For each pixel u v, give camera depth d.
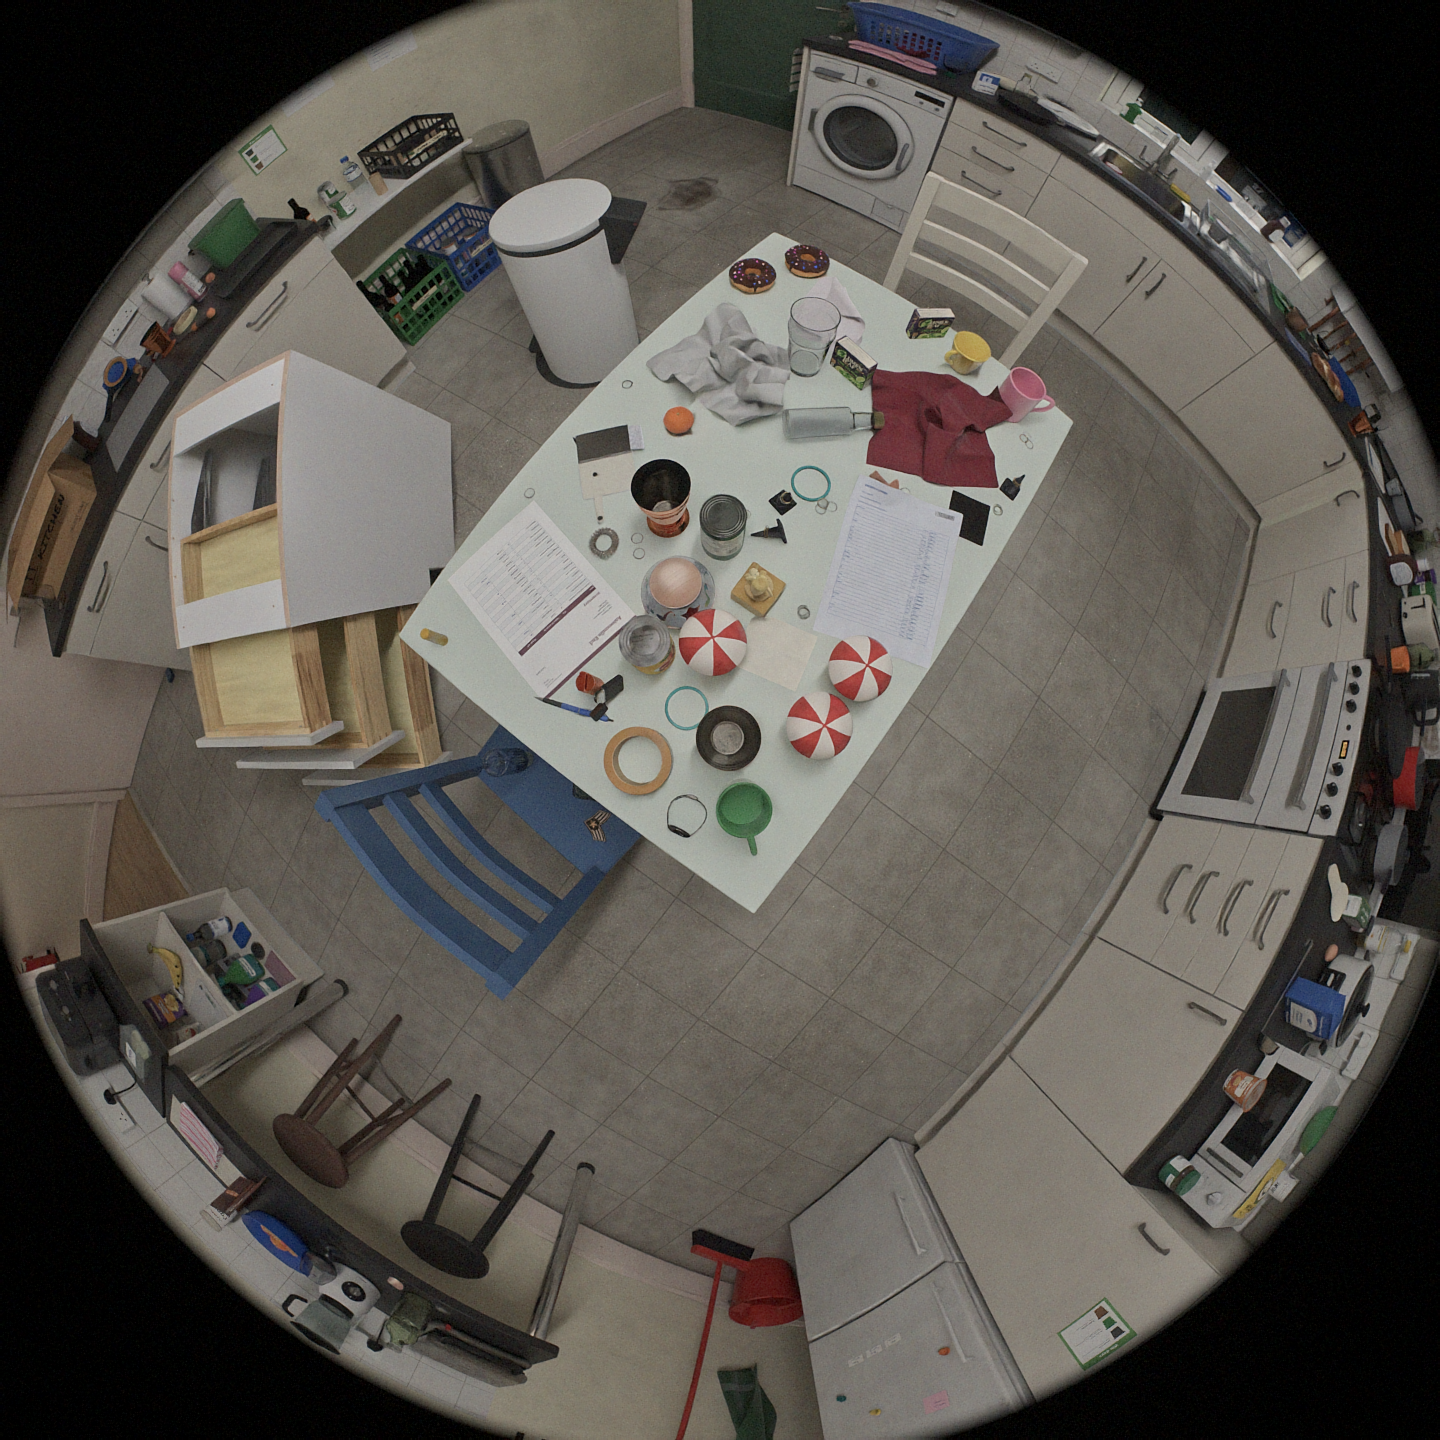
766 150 1.728
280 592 0.830
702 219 1.695
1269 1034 0.684
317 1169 0.884
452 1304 0.636
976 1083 1.511
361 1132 1.204
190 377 0.773
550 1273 0.955
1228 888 1.029
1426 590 0.645
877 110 1.066
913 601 0.871
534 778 1.144
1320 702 0.935
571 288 1.161
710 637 0.742
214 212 0.544
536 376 1.651
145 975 0.984
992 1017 1.579
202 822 1.565
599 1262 1.356
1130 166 0.828
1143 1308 0.296
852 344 0.817
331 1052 1.525
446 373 1.650
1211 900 1.068
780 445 0.880
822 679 0.864
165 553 1.048
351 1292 0.521
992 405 0.864
